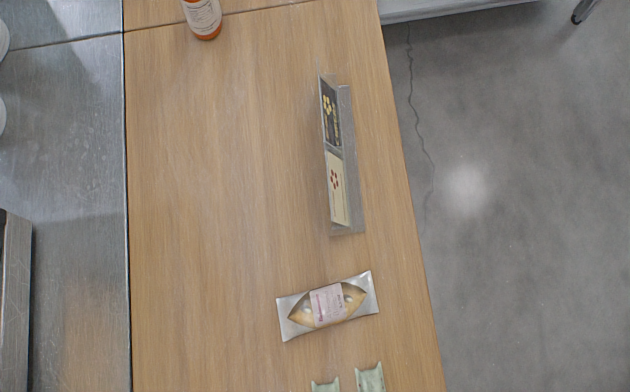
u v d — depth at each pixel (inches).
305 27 27.86
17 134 25.90
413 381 22.95
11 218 22.44
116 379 22.78
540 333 55.76
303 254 24.45
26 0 28.06
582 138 62.15
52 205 24.92
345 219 24.42
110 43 27.41
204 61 27.20
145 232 24.62
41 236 24.49
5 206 24.87
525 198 59.95
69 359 22.98
